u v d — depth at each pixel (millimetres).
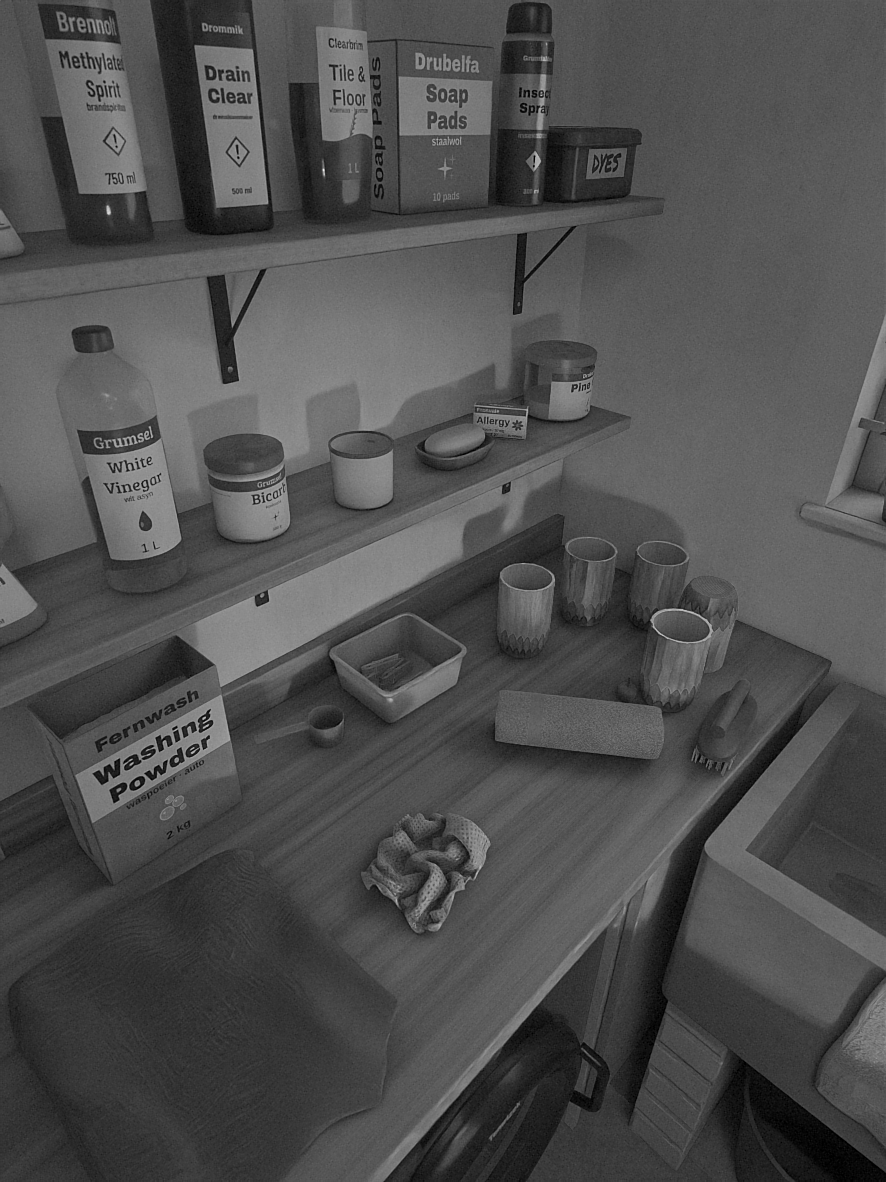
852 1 976
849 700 1281
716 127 1145
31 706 857
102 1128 656
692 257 1246
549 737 1093
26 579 836
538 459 1157
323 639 1254
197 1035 765
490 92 911
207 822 1015
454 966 852
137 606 795
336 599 1261
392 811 1038
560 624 1423
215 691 936
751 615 1425
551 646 1364
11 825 956
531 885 942
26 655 722
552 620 1434
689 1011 1163
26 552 859
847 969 915
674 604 1373
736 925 1020
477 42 1031
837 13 991
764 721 1204
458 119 896
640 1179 1438
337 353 1065
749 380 1257
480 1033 790
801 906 946
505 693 1129
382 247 793
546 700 1114
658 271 1295
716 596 1239
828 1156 1471
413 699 1187
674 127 1188
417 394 1211
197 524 952
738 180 1152
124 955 798
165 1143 657
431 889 892
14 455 809
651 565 1330
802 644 1374
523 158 961
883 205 1036
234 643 1137
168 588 825
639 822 1029
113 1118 661
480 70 889
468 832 935
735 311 1230
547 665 1317
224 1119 707
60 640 742
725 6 1077
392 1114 725
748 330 1227
